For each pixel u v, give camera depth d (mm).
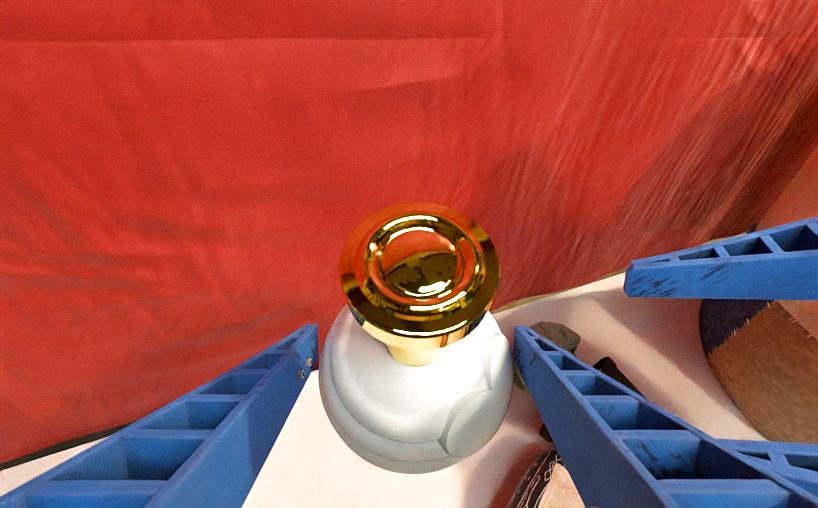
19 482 318
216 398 80
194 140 228
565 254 495
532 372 112
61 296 259
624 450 64
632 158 421
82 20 177
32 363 282
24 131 194
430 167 317
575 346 378
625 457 63
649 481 57
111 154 215
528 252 465
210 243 274
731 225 676
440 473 345
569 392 85
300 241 312
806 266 103
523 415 394
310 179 280
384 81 253
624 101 364
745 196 626
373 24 229
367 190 303
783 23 395
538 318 505
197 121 223
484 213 381
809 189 375
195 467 59
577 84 331
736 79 419
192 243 268
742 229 699
